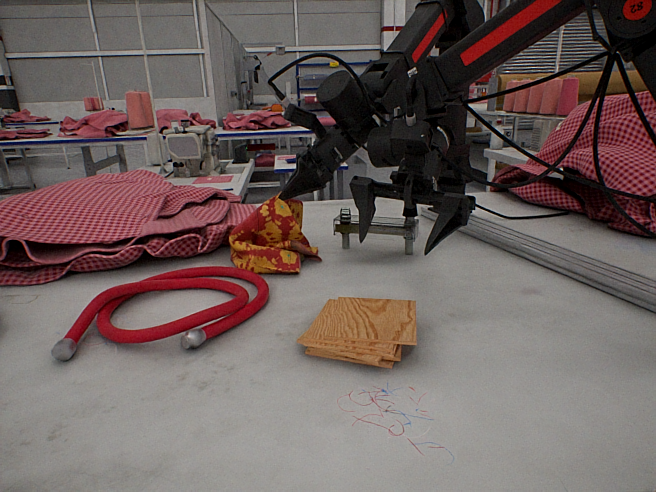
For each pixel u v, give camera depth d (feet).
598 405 1.346
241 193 5.217
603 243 2.707
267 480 1.122
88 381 1.539
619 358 1.572
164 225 2.672
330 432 1.273
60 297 2.203
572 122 3.837
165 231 2.554
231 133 13.031
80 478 1.145
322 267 2.475
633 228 2.766
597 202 3.364
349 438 1.249
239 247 2.394
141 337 1.693
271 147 23.327
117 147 19.074
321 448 1.217
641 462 1.140
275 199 2.492
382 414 1.337
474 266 2.421
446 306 1.987
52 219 2.586
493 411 1.335
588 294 2.057
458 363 1.573
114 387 1.502
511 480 1.100
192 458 1.197
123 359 1.662
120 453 1.222
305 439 1.250
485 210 3.255
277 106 19.165
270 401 1.410
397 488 1.087
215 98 15.696
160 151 6.425
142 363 1.633
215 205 3.682
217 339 1.778
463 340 1.715
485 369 1.535
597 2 1.507
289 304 2.053
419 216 3.406
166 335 1.696
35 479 1.147
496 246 2.714
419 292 2.132
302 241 2.669
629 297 1.964
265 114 13.762
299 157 2.465
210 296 2.161
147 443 1.254
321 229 3.161
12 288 2.327
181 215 3.122
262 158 17.730
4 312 2.064
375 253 2.662
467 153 3.047
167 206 3.271
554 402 1.365
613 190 1.915
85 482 1.133
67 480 1.141
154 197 3.226
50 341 1.802
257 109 21.593
